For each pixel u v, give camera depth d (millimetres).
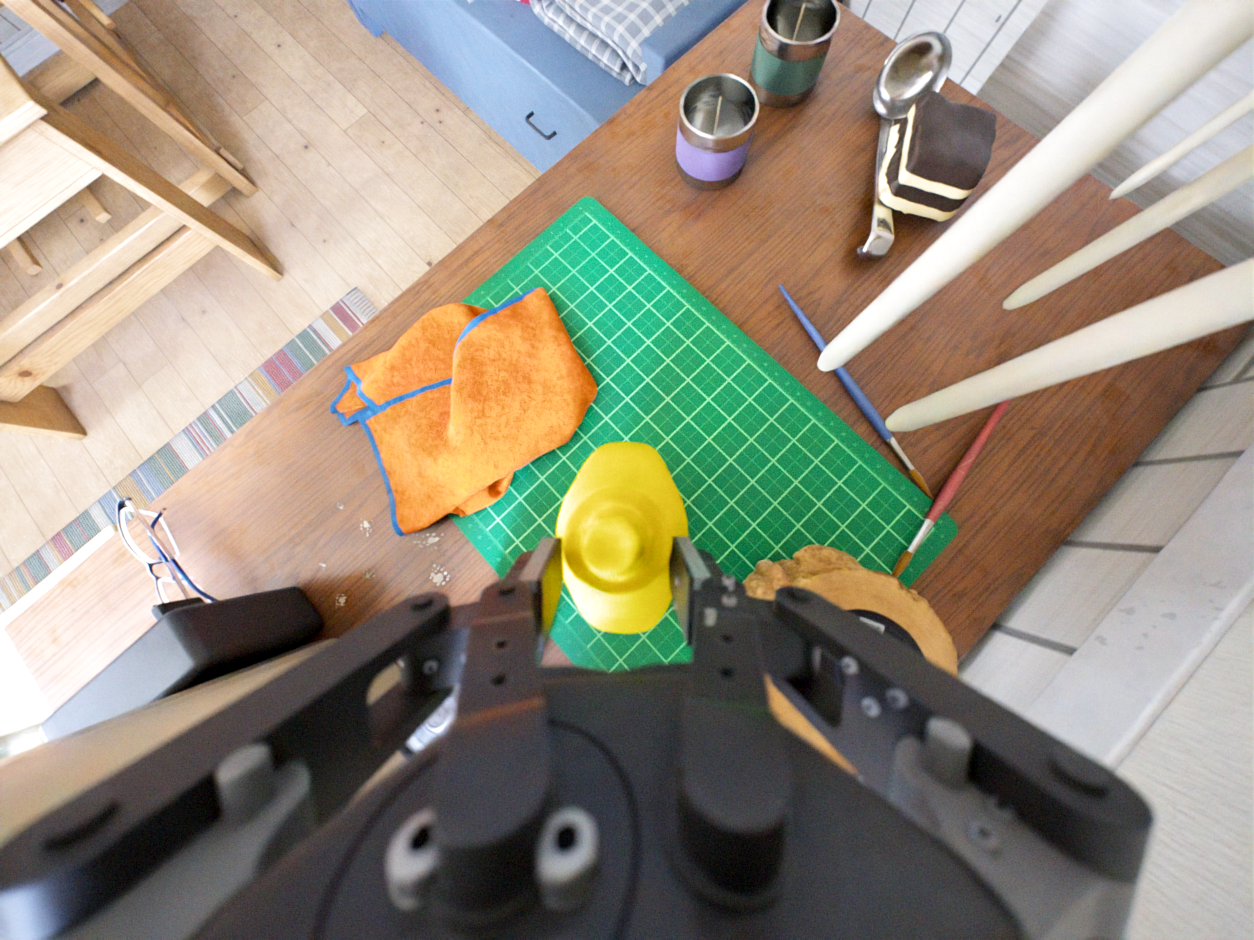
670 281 333
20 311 1275
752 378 315
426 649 82
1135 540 259
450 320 300
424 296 344
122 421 1300
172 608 249
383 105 1482
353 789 65
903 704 61
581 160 361
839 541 290
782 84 342
